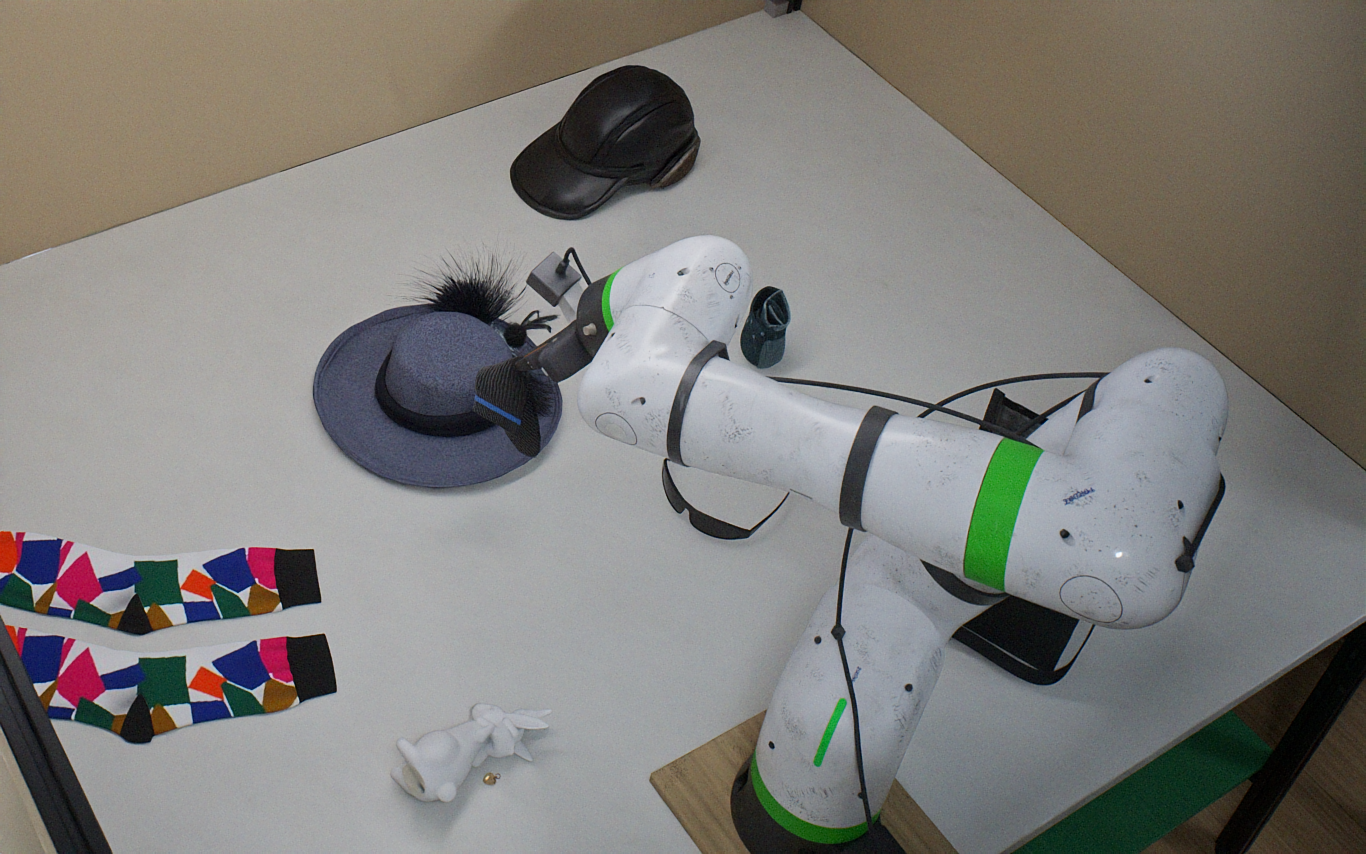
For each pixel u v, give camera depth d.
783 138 2.793
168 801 1.865
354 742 1.931
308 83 2.585
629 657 2.036
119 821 1.845
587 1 2.809
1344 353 2.305
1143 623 1.429
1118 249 2.592
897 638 1.766
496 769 1.916
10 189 2.401
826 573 2.145
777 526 2.196
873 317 2.493
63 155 2.416
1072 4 2.541
